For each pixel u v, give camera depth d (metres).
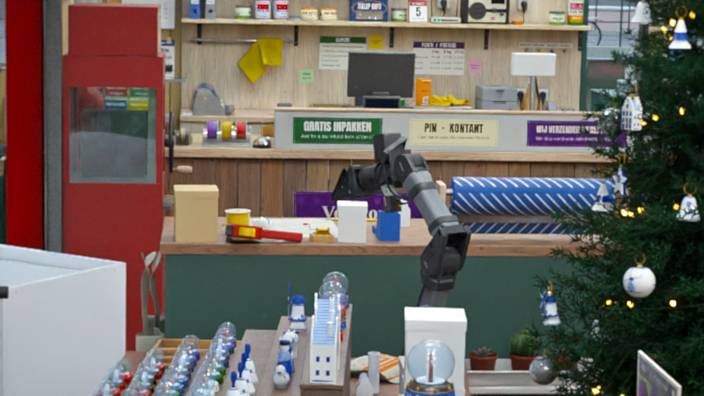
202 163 7.249
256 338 3.993
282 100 9.388
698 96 3.032
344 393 3.427
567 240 5.082
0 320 4.300
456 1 9.393
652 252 3.047
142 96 7.254
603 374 3.273
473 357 4.886
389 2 9.361
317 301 3.532
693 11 3.104
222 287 4.906
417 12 9.231
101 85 6.255
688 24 3.176
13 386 4.353
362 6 9.223
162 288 6.418
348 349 3.746
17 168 6.288
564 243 5.025
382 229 4.991
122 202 6.327
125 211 6.333
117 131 6.455
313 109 7.223
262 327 4.935
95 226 6.331
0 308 4.295
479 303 4.983
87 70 6.242
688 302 3.056
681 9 3.128
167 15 9.253
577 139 7.352
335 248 4.919
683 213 3.044
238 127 7.295
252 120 8.960
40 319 4.419
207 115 8.966
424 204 3.867
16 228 6.320
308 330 3.930
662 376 1.816
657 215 3.022
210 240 4.918
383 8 9.235
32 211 6.316
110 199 6.321
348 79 7.518
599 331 3.260
